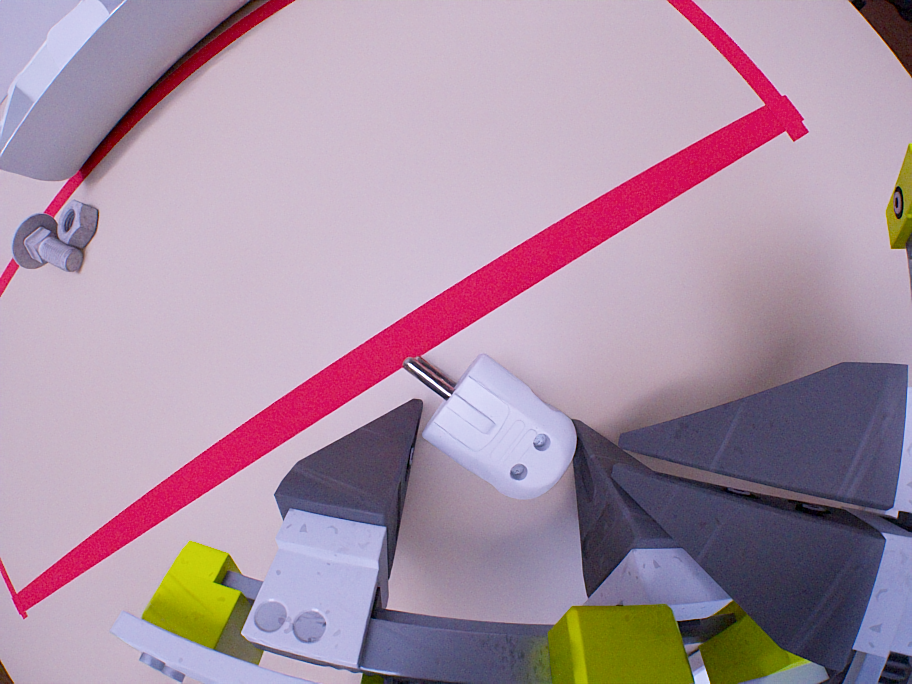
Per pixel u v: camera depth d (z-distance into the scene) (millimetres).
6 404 163
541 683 51
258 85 155
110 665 146
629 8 143
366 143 148
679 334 133
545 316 138
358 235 145
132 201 158
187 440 147
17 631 156
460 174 144
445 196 144
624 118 140
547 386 136
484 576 134
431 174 145
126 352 153
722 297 133
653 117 139
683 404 132
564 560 132
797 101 133
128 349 153
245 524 143
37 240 139
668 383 133
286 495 68
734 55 137
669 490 73
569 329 137
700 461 68
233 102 156
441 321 141
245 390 146
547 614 131
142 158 160
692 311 133
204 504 145
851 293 127
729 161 135
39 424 158
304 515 69
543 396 136
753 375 130
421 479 138
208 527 144
